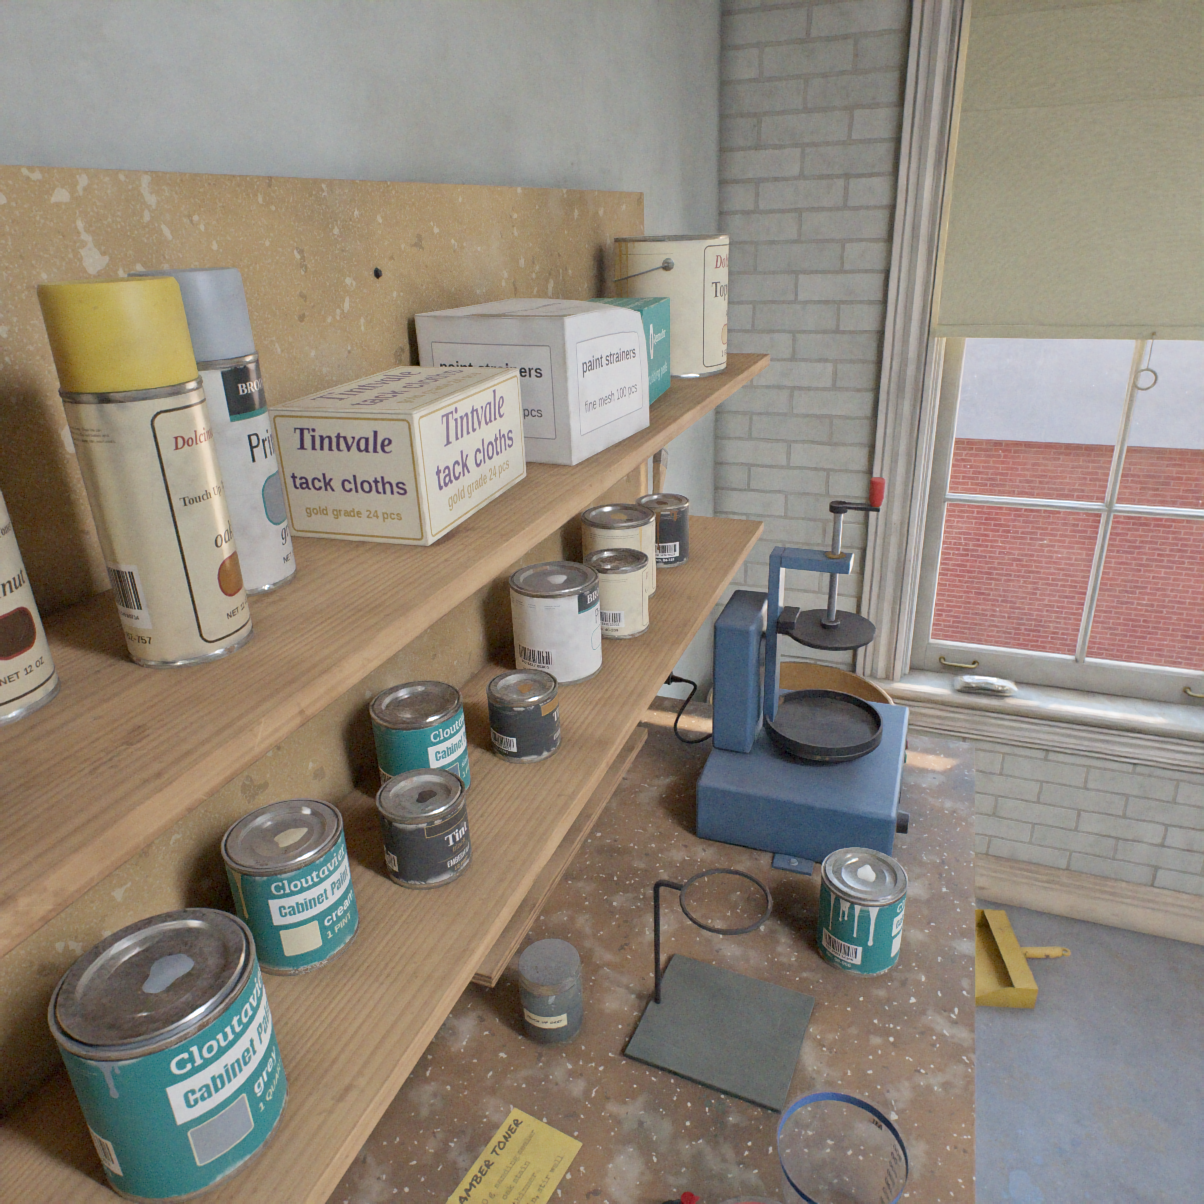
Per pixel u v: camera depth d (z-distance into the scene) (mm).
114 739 424
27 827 362
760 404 2265
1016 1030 2137
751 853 1395
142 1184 513
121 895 645
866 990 1143
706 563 1450
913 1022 1095
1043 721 2287
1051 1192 1784
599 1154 953
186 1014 490
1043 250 1890
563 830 844
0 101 550
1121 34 1714
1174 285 1832
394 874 764
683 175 1842
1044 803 2397
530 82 1184
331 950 685
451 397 679
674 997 1132
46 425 552
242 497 562
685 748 1676
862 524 2288
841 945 1157
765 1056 1049
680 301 1273
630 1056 1058
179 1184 515
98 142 614
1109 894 2407
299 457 666
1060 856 2438
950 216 1927
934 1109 989
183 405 455
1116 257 1849
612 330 907
